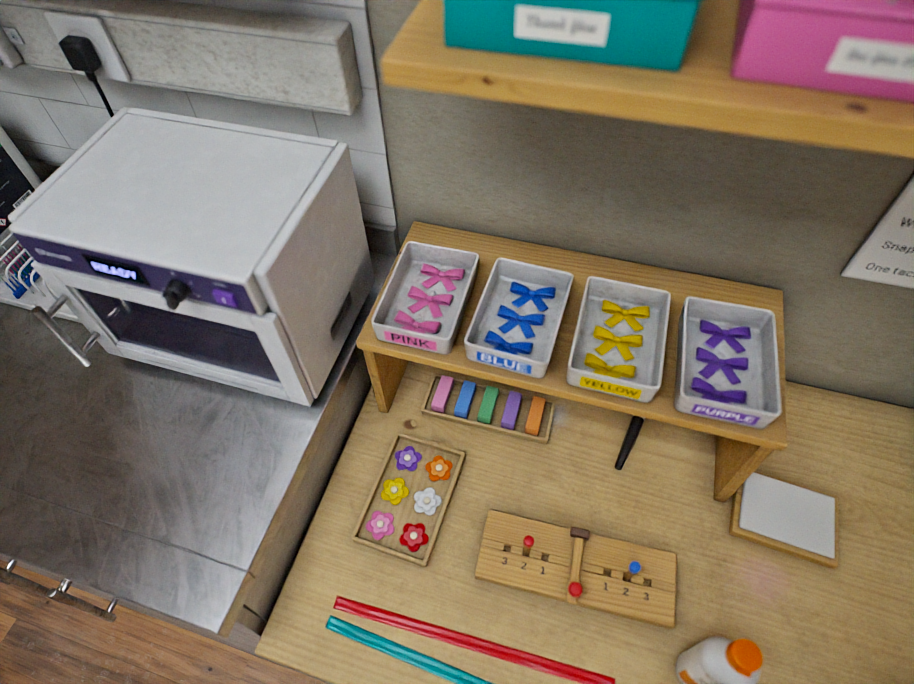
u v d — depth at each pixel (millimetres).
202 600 682
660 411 710
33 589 874
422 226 916
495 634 755
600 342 768
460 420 924
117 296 717
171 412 832
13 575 833
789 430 902
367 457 907
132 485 770
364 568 810
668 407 712
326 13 693
